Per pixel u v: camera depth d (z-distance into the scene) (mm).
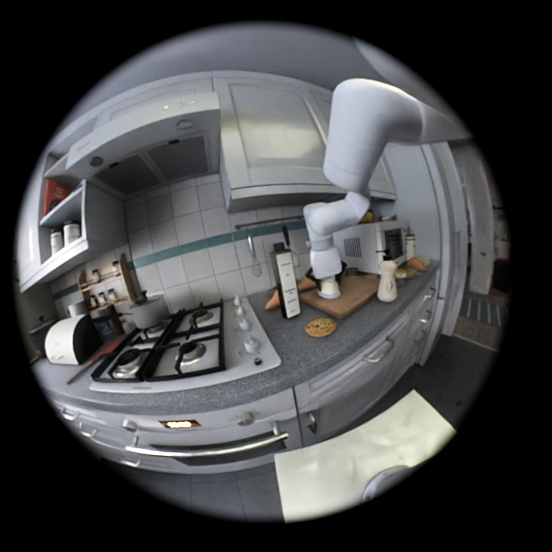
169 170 491
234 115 374
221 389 229
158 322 484
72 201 254
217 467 263
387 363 405
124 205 553
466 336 469
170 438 195
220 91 329
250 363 290
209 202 690
